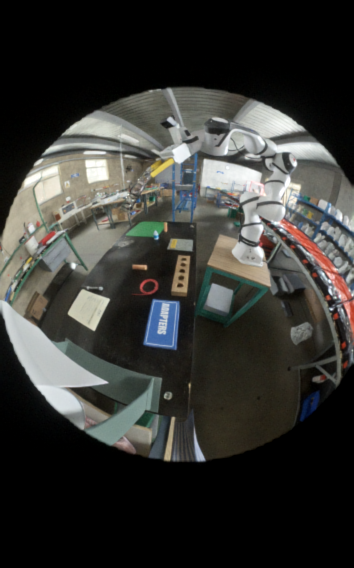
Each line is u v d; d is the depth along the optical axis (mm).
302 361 635
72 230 3050
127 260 561
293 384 471
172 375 237
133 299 405
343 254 1050
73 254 1865
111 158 3419
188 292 444
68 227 2814
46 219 1611
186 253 619
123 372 219
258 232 478
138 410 96
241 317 1156
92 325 305
